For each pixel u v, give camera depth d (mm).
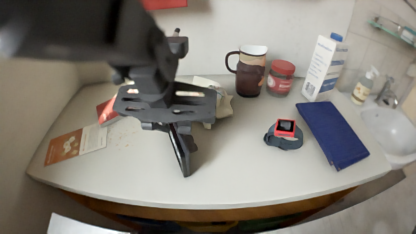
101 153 314
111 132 359
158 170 295
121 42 78
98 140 337
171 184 276
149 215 464
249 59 378
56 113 396
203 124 383
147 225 762
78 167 281
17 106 234
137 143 339
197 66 530
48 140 325
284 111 418
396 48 413
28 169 248
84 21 54
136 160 308
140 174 286
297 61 517
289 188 268
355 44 440
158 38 119
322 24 414
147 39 109
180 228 922
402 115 503
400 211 184
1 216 119
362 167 283
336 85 575
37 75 301
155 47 114
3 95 184
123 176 280
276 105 435
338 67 374
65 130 357
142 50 105
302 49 484
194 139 351
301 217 686
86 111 415
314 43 465
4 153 181
